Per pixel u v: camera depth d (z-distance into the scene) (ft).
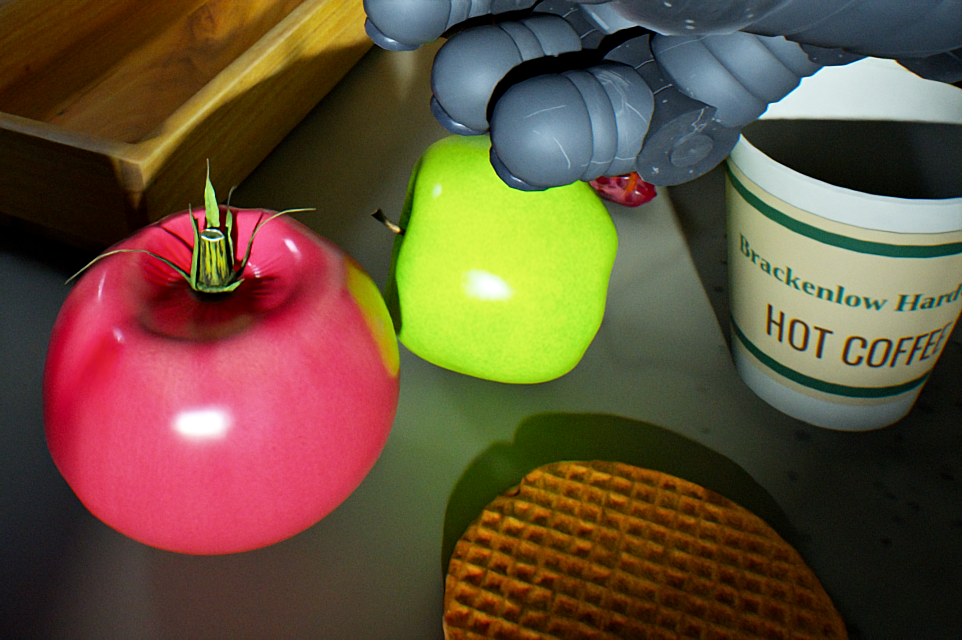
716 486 1.043
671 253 1.359
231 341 0.874
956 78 0.367
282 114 1.598
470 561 0.959
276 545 1.008
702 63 0.438
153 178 1.308
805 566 0.938
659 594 0.921
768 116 1.163
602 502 1.008
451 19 0.521
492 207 1.070
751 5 0.304
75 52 1.859
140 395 0.855
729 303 1.162
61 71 1.799
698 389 1.154
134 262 0.963
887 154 1.157
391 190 1.511
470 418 1.134
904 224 0.942
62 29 1.846
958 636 0.898
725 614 0.904
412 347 1.119
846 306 1.008
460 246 1.057
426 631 0.925
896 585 0.941
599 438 1.102
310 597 0.958
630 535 0.973
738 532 0.971
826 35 0.336
